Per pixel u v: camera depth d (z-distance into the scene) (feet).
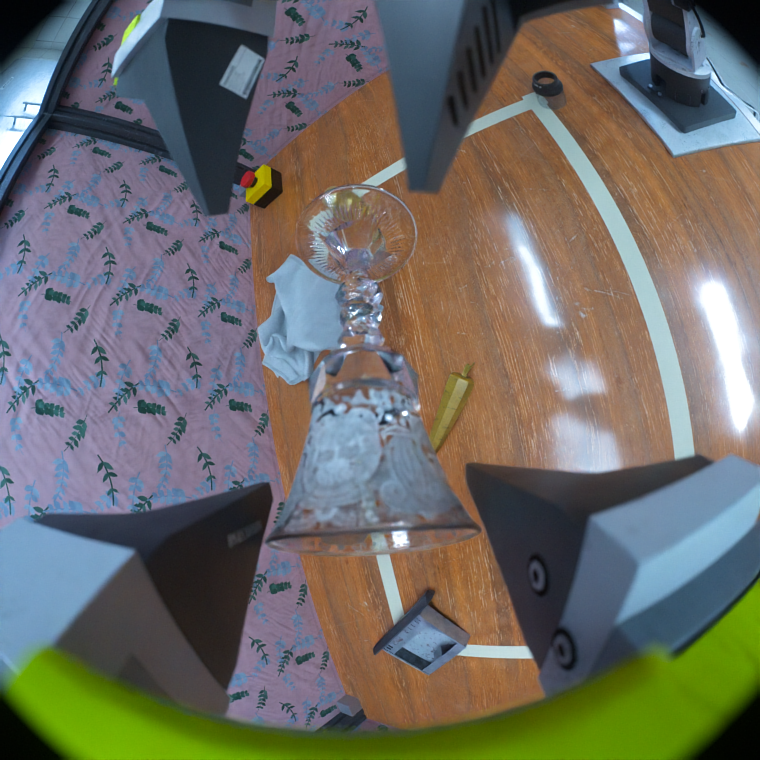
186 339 1.685
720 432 0.717
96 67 0.729
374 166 1.615
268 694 1.276
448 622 1.264
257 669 1.321
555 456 1.102
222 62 0.166
